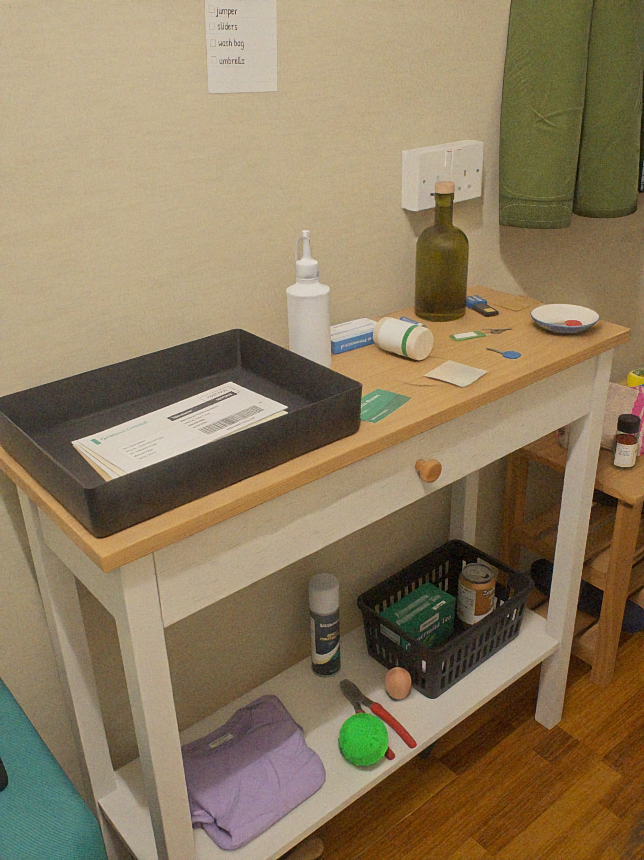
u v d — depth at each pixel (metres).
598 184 1.385
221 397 1.030
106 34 0.920
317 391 1.014
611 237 1.705
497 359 1.152
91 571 0.898
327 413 0.920
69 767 1.248
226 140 1.060
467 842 1.382
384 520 1.538
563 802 1.445
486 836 1.391
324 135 1.156
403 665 1.430
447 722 1.332
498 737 1.575
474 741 1.568
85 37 0.906
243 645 1.405
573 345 1.191
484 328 1.260
